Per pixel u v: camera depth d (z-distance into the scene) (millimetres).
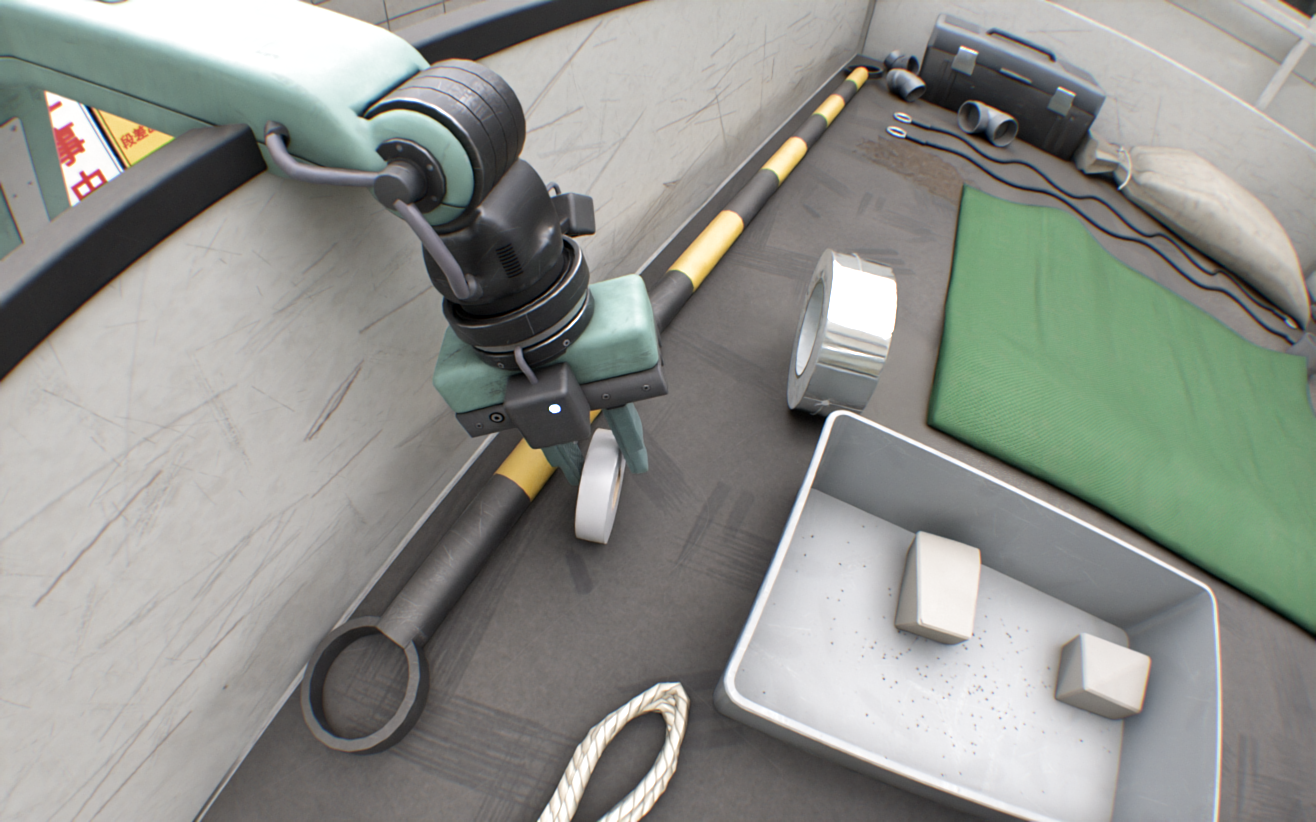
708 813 281
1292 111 650
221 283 172
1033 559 342
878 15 1055
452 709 309
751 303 531
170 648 205
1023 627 343
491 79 172
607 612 352
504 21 227
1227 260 710
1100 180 873
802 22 658
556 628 344
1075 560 321
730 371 477
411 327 289
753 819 278
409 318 284
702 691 324
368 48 162
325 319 230
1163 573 283
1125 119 894
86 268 119
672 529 389
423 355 310
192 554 205
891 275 361
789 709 314
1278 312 667
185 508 194
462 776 286
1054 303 573
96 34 116
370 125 155
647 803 267
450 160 162
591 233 300
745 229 608
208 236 158
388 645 329
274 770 273
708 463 422
